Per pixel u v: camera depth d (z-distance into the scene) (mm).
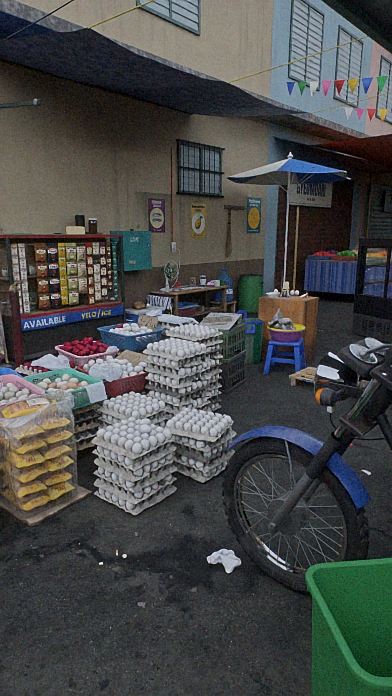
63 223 5109
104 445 2175
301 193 8572
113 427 2279
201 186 6624
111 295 5751
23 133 4635
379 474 2494
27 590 1699
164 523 2077
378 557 1865
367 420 1395
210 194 6793
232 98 4547
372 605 1115
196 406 2786
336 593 1098
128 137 5588
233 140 7042
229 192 7158
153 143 5889
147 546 1927
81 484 2401
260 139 7540
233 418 3239
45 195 4903
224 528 2042
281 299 4494
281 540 1963
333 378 1395
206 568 1802
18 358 3336
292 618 1573
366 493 1470
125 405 2592
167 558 1857
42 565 1824
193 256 6766
